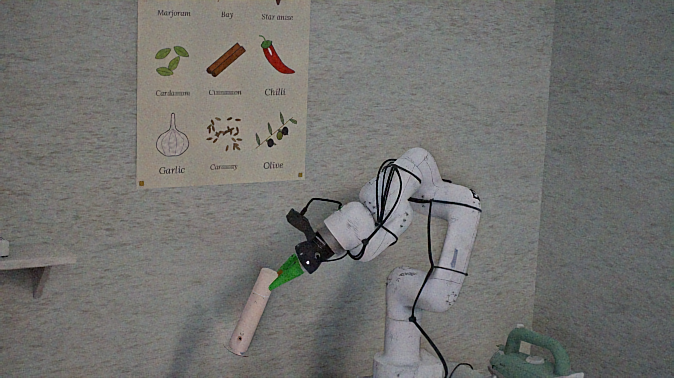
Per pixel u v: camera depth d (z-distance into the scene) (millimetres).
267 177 2487
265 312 2547
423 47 2653
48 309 2272
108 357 2361
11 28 2136
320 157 2554
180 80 2337
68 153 2238
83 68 2225
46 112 2200
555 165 2879
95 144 2265
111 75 2258
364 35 2560
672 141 2522
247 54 2408
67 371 2317
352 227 2160
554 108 2870
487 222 2851
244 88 2419
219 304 2480
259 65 2428
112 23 2240
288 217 2169
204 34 2347
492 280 2894
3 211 2189
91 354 2339
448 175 2758
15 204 2199
